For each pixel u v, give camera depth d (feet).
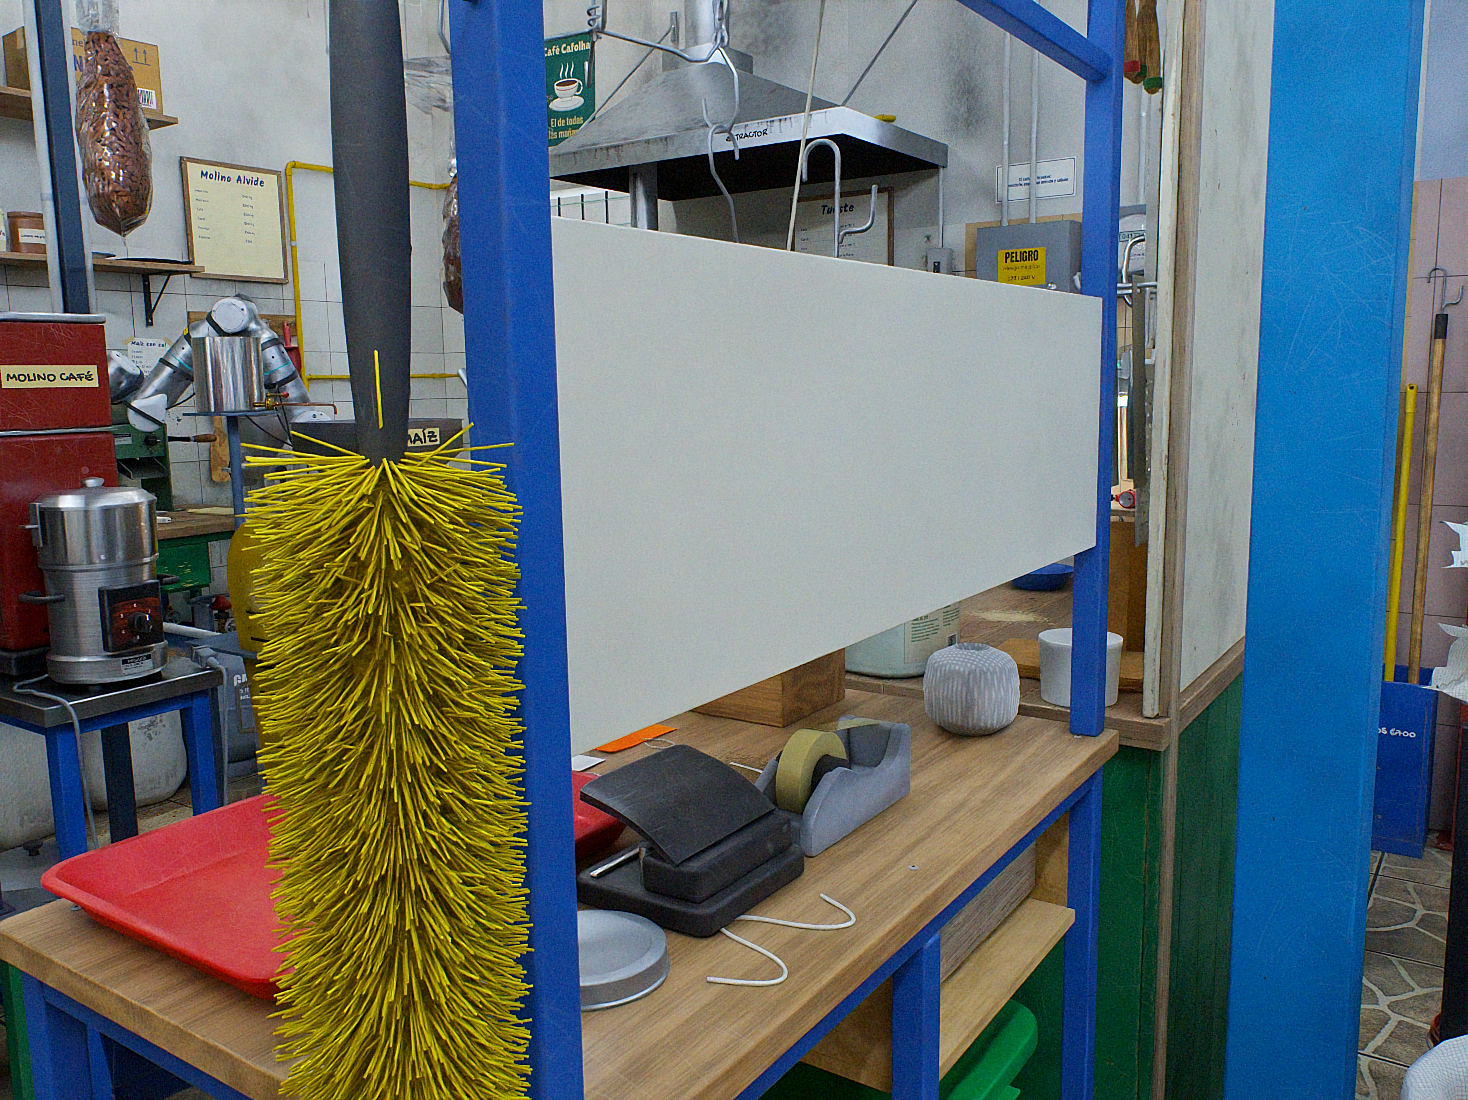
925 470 2.350
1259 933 3.476
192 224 13.779
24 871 6.868
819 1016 2.031
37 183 12.405
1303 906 3.396
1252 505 3.338
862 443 2.124
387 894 1.205
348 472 1.227
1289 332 3.226
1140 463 4.212
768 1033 1.893
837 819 2.634
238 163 14.275
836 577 2.077
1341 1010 3.373
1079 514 3.168
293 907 1.247
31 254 11.693
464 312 1.401
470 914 1.248
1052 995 4.484
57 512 5.869
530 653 1.425
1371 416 3.139
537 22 1.364
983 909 3.181
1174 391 3.982
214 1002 2.010
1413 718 9.891
